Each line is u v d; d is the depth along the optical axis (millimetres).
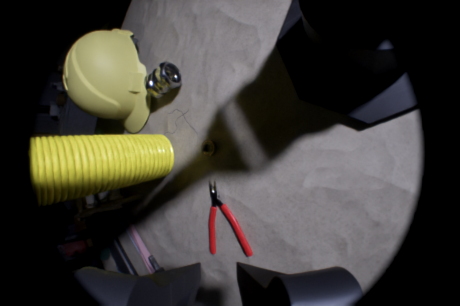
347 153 193
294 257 230
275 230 246
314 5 131
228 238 294
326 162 207
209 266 322
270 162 248
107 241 584
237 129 278
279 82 237
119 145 275
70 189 209
